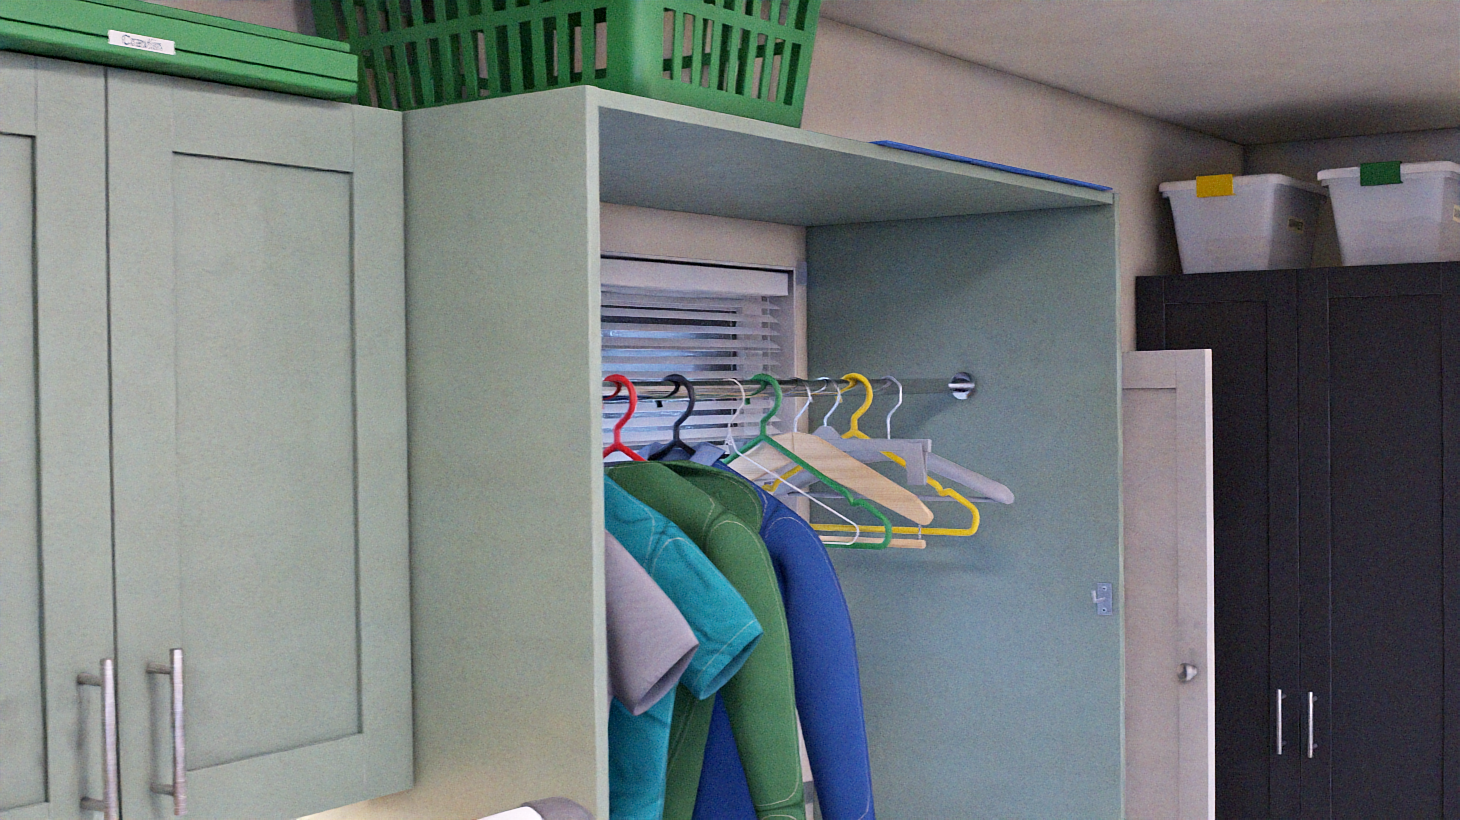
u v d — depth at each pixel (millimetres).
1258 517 4146
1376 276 3970
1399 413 3953
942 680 2966
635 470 2132
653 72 1860
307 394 1770
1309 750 4032
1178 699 3283
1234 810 4190
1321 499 4051
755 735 2023
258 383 1719
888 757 3029
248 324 1710
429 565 1861
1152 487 3327
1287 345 4091
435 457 1853
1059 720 2843
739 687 2034
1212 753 3223
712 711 2202
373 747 1829
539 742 1776
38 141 1513
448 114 1834
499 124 1793
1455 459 3877
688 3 1894
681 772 2101
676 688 2087
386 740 1844
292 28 2167
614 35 1854
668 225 2786
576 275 1737
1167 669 3304
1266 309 4126
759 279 3002
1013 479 2883
